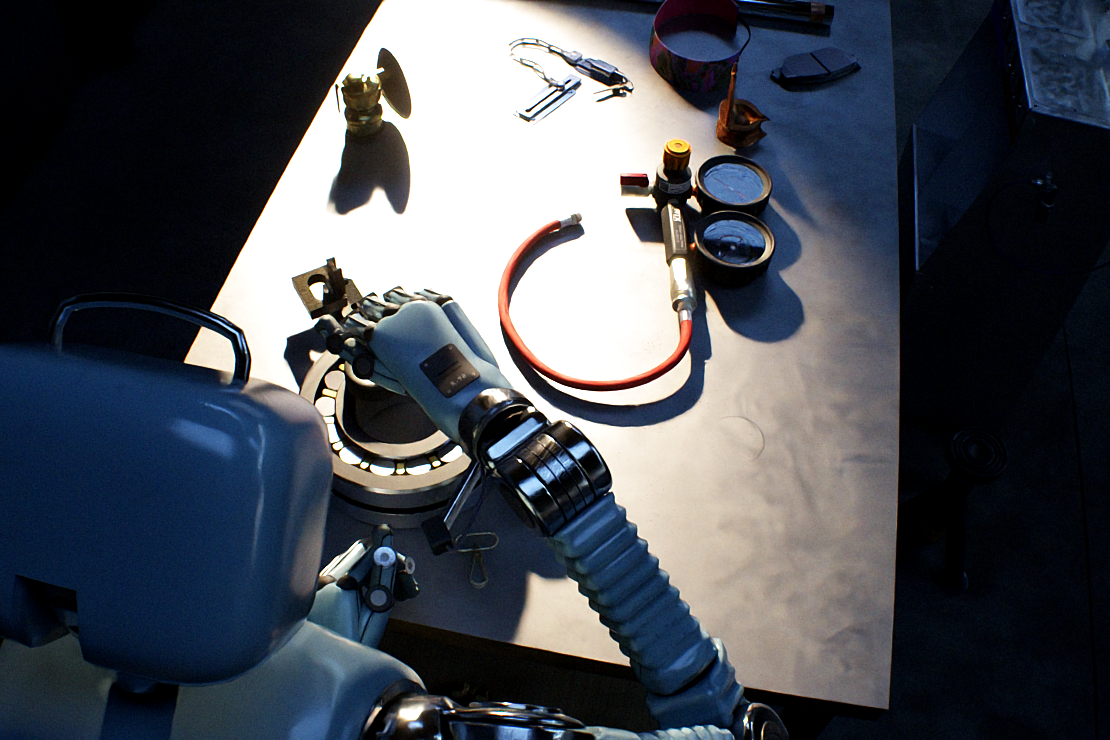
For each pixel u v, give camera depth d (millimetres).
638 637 819
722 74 1530
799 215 1391
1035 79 1668
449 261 1317
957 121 2184
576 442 794
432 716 589
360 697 574
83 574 422
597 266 1320
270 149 2722
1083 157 1658
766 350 1249
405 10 1650
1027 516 2120
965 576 2027
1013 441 2236
